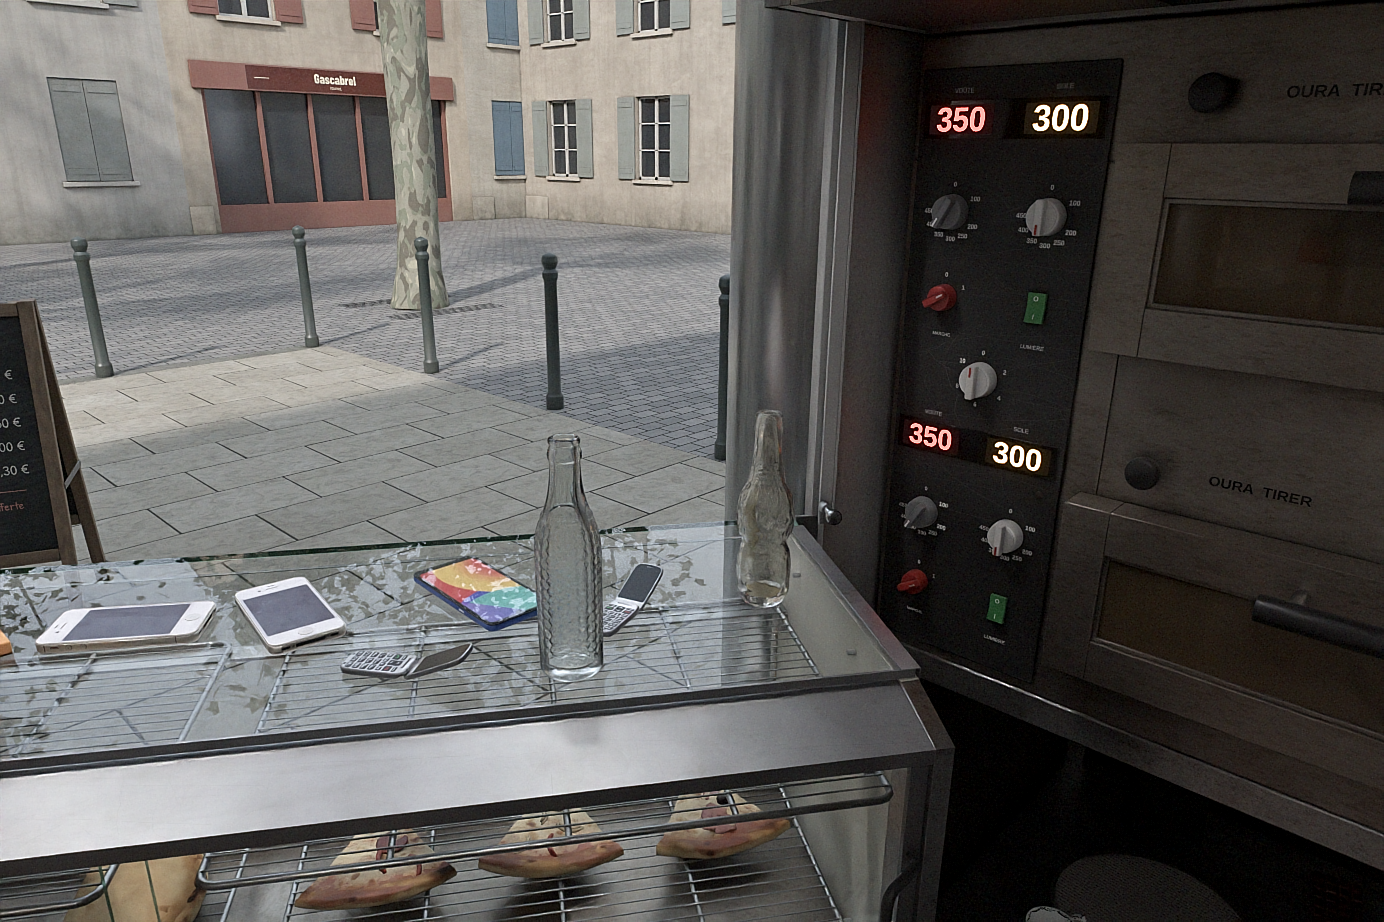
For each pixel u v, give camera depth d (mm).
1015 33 962
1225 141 857
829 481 1122
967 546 1135
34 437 2930
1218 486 929
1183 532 917
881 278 1129
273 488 4395
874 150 1057
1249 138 843
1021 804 2003
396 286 9328
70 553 2996
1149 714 1031
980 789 1795
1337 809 922
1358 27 773
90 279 6288
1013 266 1016
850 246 1034
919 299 1103
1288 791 950
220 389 6182
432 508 4167
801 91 1083
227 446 5007
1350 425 841
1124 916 1631
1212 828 1859
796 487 1236
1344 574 831
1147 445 967
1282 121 824
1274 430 884
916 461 1157
